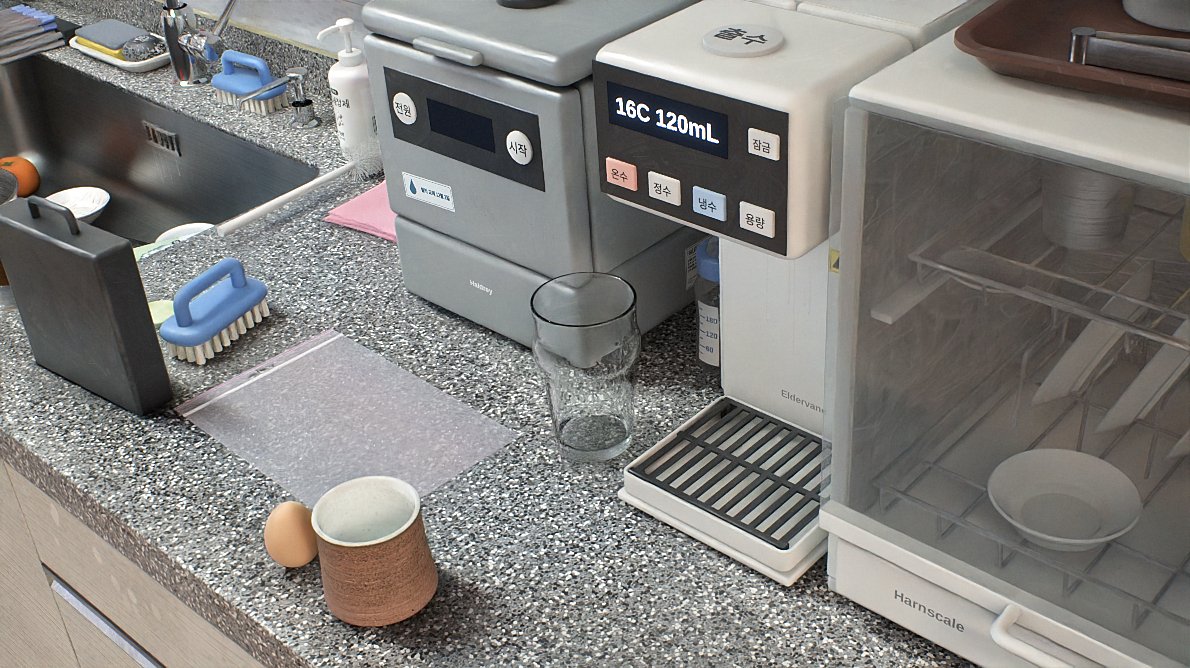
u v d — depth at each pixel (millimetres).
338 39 1812
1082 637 821
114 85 1995
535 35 1132
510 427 1200
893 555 903
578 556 1052
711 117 842
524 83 1126
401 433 1203
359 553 961
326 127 1795
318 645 988
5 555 1533
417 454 1175
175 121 1917
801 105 804
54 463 1197
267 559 1071
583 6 1186
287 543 1032
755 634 970
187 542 1095
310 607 1022
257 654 1041
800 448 1089
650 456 1093
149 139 1985
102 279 1168
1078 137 706
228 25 1974
